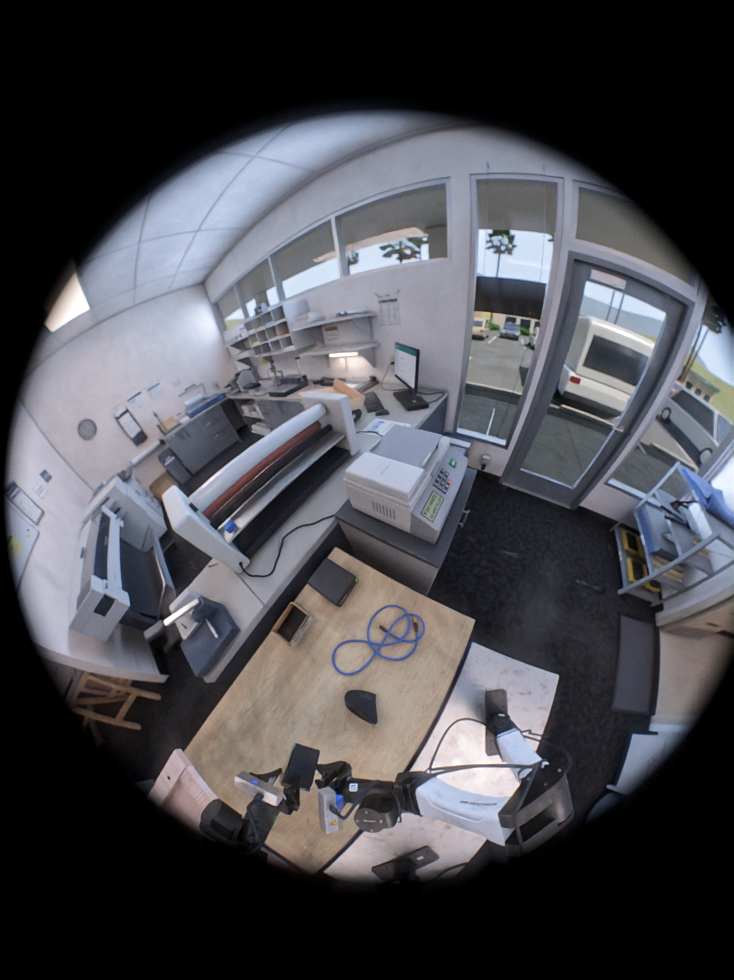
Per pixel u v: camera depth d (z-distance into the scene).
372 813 0.115
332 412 0.892
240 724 0.341
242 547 0.672
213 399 2.552
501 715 0.346
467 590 1.359
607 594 1.094
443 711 0.402
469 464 2.113
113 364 1.209
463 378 1.518
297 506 0.839
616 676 0.674
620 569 1.191
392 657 0.501
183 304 1.692
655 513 0.970
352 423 0.952
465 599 1.316
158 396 2.044
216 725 0.320
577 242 0.419
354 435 1.001
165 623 0.351
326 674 0.473
